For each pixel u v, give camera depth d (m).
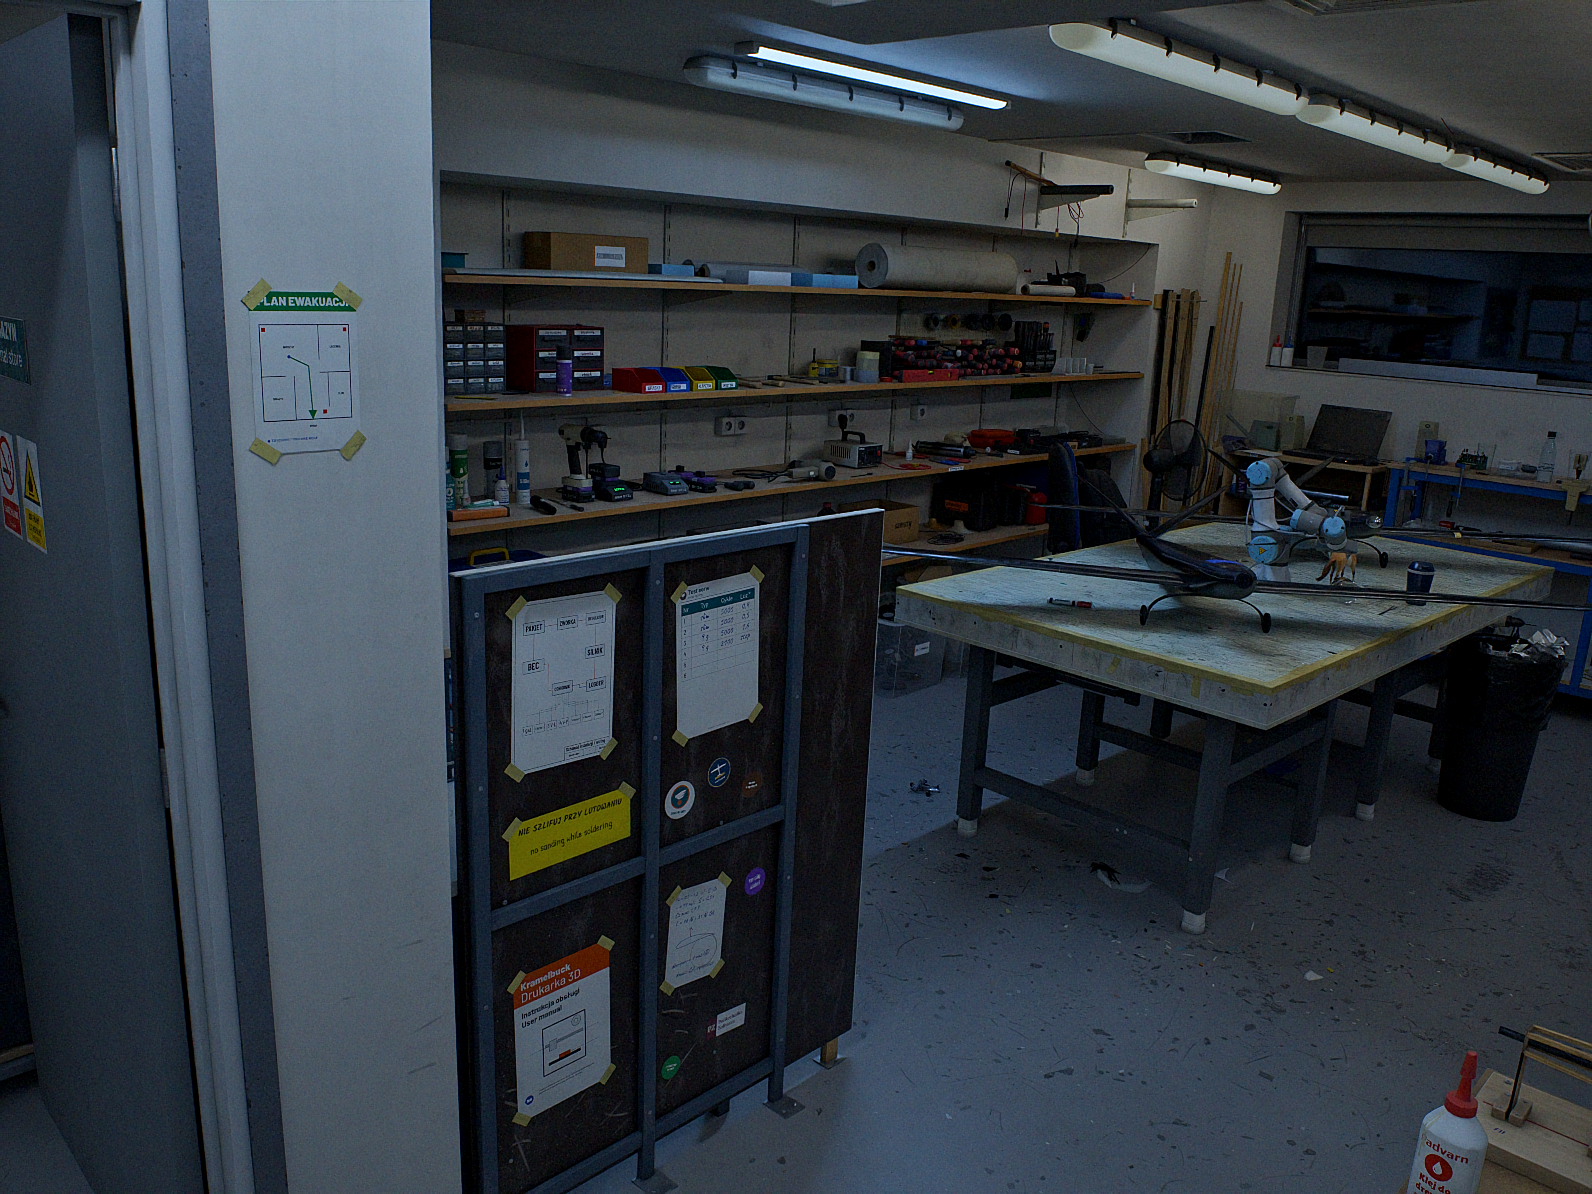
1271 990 3.302
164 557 1.627
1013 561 3.621
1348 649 3.454
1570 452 5.807
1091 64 3.436
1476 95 3.564
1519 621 5.733
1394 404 6.331
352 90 1.630
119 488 1.641
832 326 5.556
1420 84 3.447
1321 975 3.384
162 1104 1.878
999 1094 2.830
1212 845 3.511
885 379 5.258
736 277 4.606
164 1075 1.849
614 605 2.170
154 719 1.734
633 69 3.881
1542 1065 3.003
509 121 3.698
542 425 4.566
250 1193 1.851
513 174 3.745
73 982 2.212
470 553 4.141
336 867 1.848
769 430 5.407
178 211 1.505
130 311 1.559
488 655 2.004
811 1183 2.523
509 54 3.652
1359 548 4.902
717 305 5.050
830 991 2.862
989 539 5.964
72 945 2.171
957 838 4.146
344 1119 1.946
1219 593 3.322
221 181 1.536
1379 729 4.326
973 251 5.591
